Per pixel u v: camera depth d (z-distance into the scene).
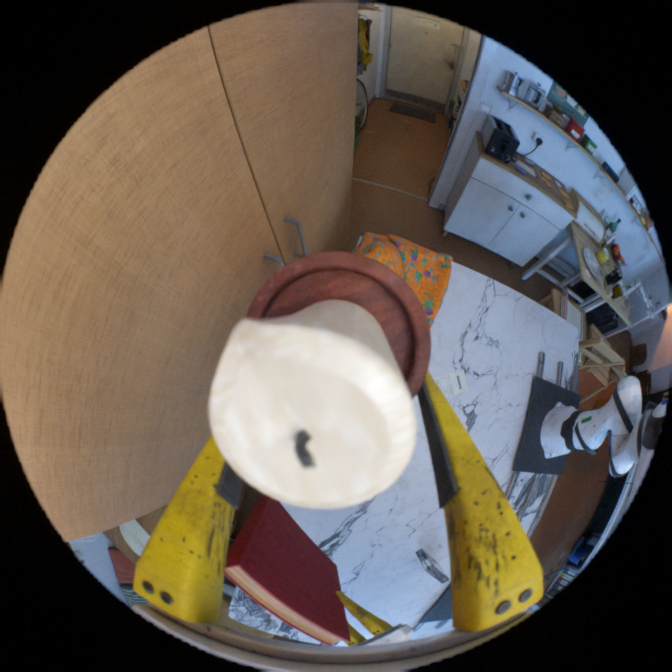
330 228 0.772
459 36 0.703
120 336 0.168
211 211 0.237
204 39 0.052
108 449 0.160
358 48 0.812
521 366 0.635
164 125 0.111
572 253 1.356
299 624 0.125
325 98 0.329
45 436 0.074
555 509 1.129
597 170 0.541
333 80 0.307
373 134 2.059
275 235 0.424
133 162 0.108
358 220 1.737
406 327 0.094
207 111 0.142
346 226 1.006
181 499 0.056
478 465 0.062
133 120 0.078
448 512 0.060
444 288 0.672
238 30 0.066
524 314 0.675
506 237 1.338
